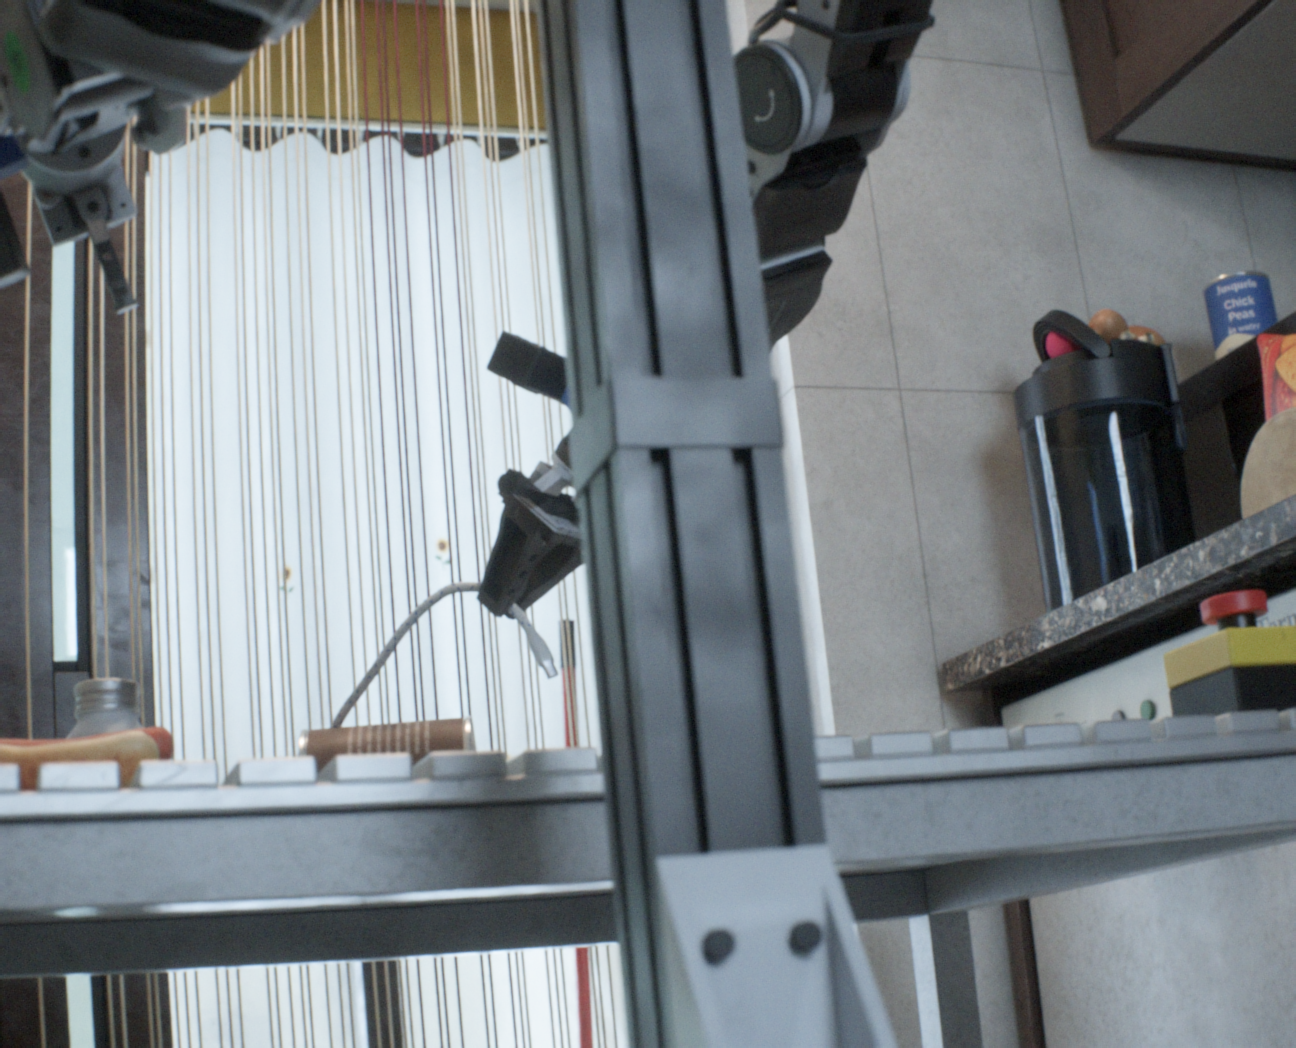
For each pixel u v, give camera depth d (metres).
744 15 2.009
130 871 0.791
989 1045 1.773
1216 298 1.925
